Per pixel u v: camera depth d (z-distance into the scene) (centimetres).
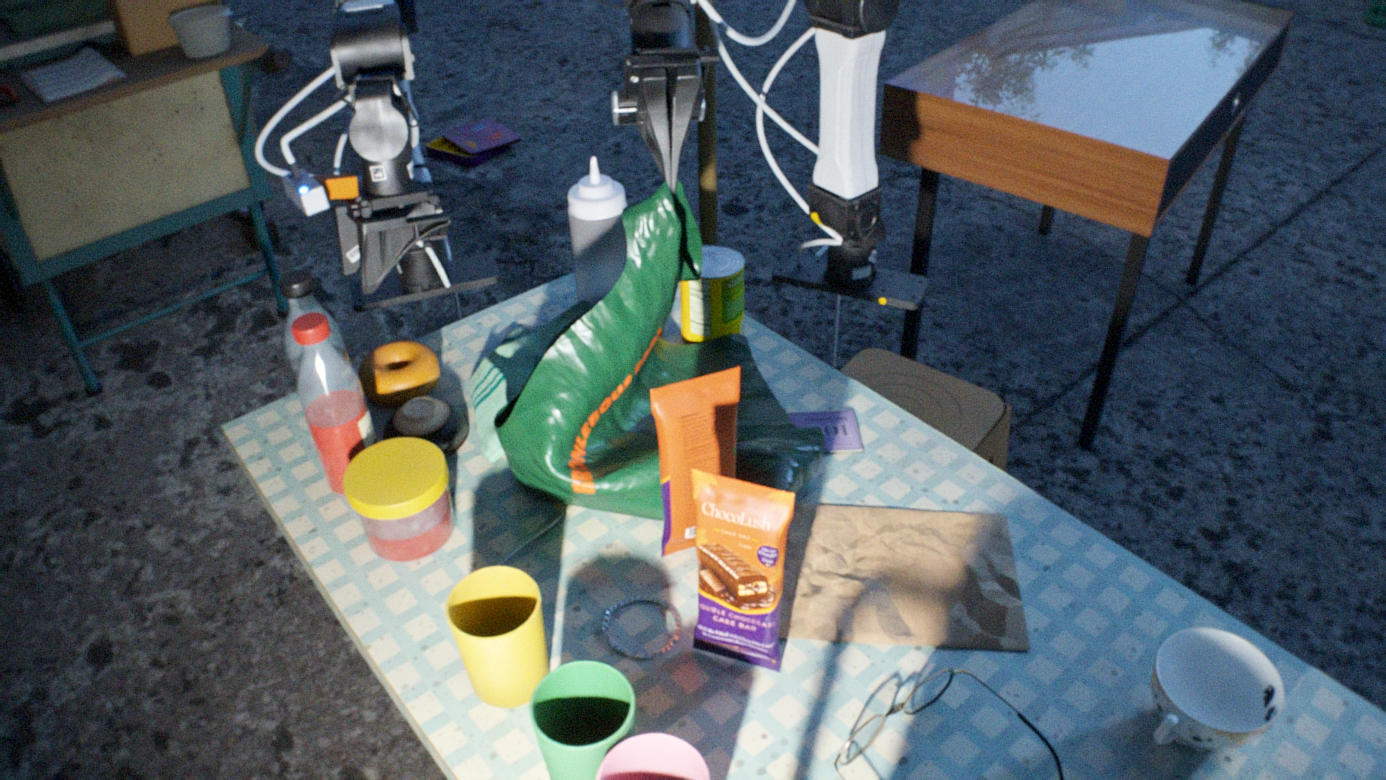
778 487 89.7
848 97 107.5
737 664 80.1
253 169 230.7
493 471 99.8
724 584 74.0
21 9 198.6
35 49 185.9
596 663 69.0
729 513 69.7
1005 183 175.5
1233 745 67.1
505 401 104.4
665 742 64.4
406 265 124.4
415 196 102.4
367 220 99.1
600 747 63.8
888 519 92.8
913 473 98.2
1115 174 160.9
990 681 77.8
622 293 89.7
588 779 66.0
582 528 93.1
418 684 78.8
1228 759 70.7
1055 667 78.6
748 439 92.8
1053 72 186.4
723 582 73.9
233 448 103.9
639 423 101.6
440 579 88.1
